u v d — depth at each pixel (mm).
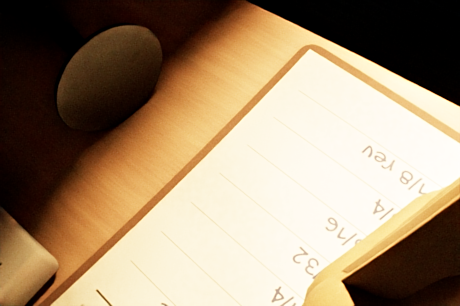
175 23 543
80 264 434
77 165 485
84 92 456
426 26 1464
